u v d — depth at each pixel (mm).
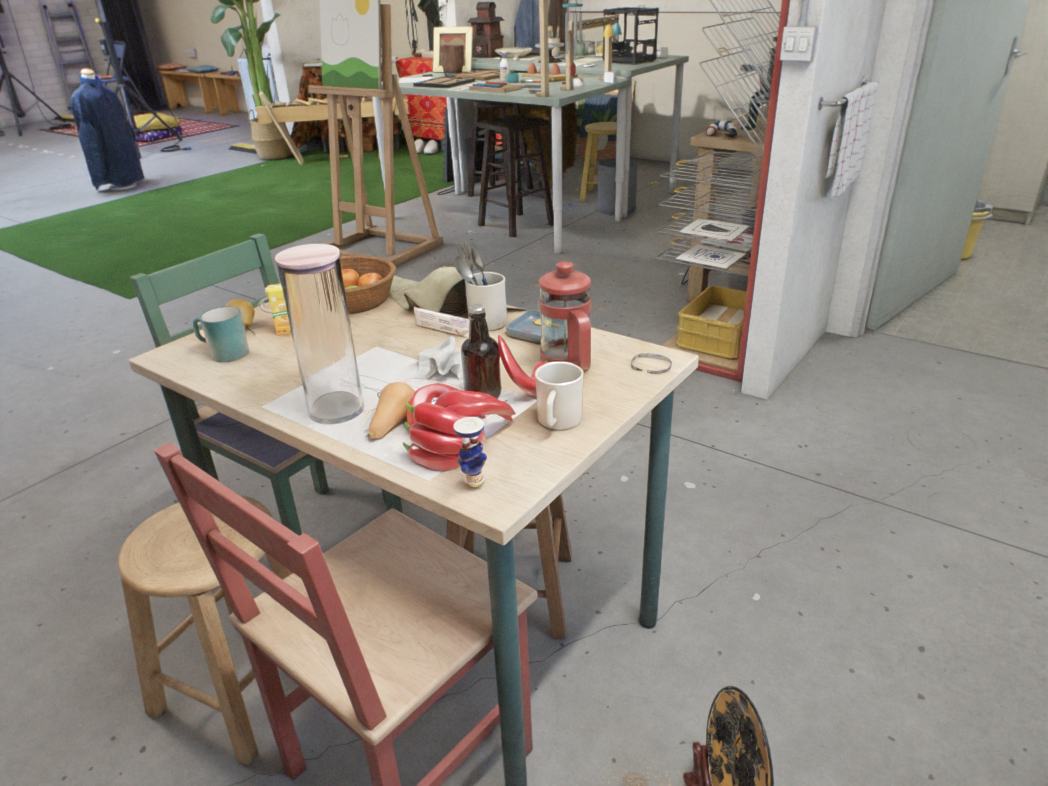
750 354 2746
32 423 2834
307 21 6575
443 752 1592
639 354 1511
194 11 8688
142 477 2504
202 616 1436
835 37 2291
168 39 9200
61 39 8753
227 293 3908
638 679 1735
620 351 1543
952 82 2896
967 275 3746
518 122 4370
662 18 5583
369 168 6187
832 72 2361
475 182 5667
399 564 1438
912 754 1550
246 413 1382
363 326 1696
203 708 1709
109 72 9333
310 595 974
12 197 5799
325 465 2526
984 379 2863
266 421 1354
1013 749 1551
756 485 2347
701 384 2908
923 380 2873
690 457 2490
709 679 1728
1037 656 1750
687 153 5915
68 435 2750
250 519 996
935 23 2656
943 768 1521
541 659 1794
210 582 1422
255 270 4192
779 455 2481
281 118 6208
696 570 2034
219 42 8662
